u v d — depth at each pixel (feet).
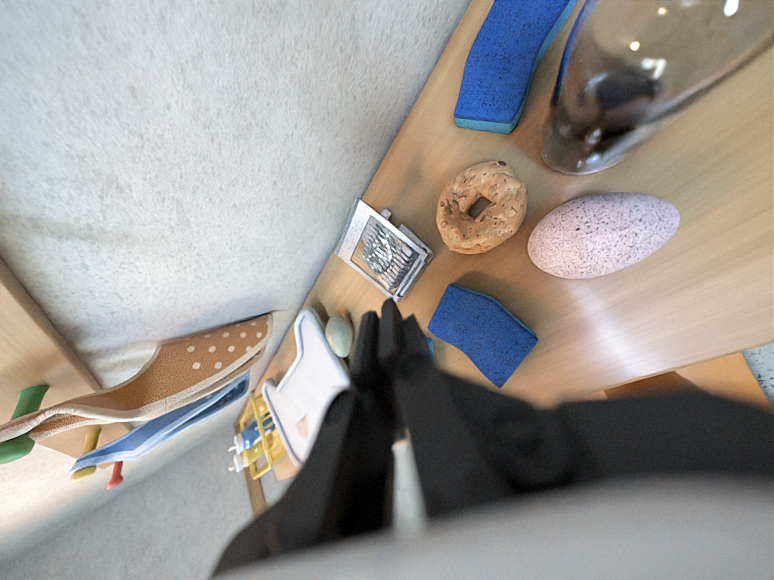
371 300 1.109
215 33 0.437
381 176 0.983
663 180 0.446
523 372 0.658
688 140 0.421
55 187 0.465
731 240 0.400
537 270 0.609
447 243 0.732
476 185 0.638
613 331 0.517
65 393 0.866
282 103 0.601
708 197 0.412
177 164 0.562
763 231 0.378
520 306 0.647
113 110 0.433
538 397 0.637
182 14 0.397
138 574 2.732
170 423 1.350
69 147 0.435
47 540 2.490
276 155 0.702
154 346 1.054
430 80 0.777
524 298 0.638
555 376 0.603
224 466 3.806
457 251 0.711
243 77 0.512
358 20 0.562
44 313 0.642
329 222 1.146
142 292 0.787
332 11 0.518
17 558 2.338
